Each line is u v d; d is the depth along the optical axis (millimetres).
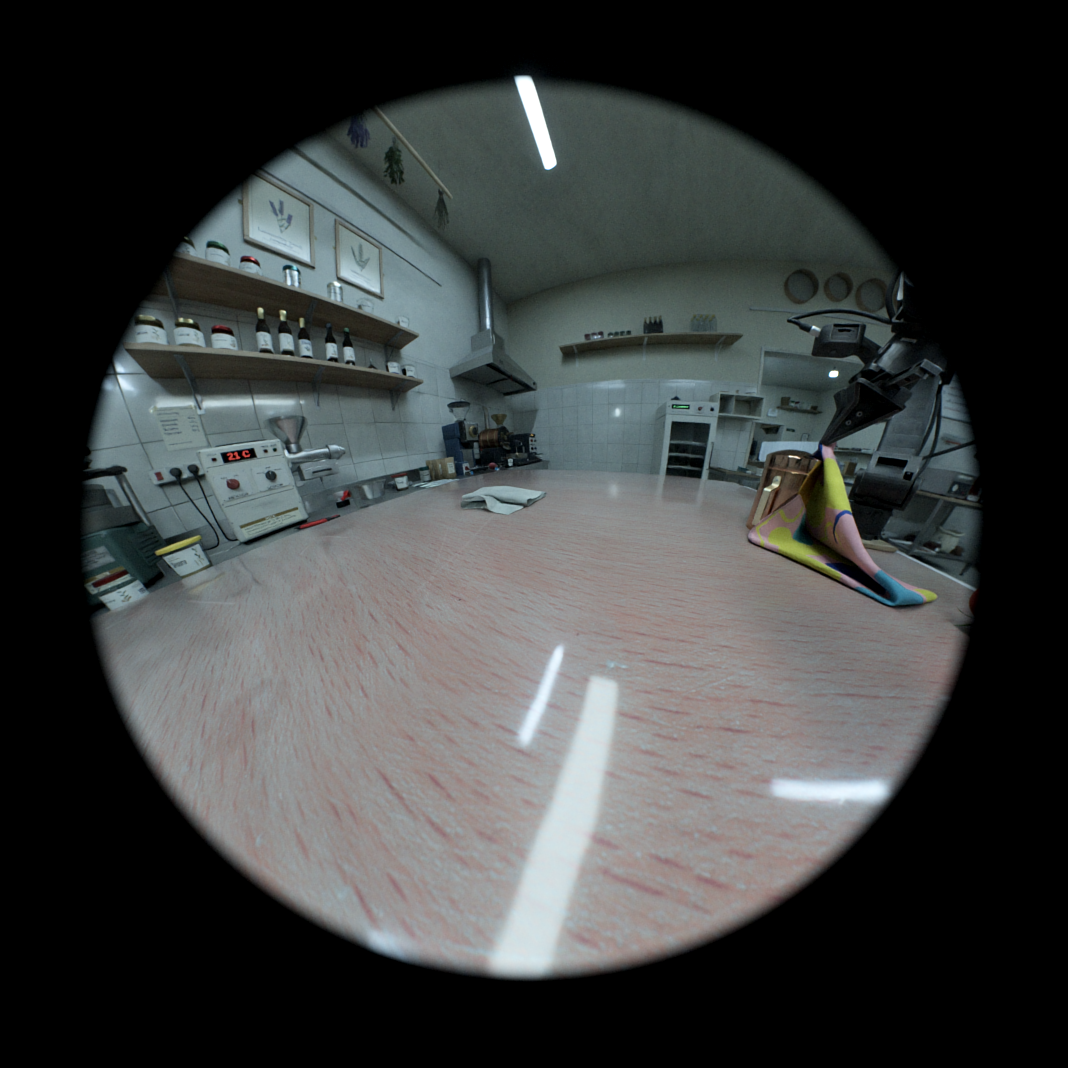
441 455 1545
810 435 2947
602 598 146
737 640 89
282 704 57
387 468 1121
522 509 379
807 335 783
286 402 535
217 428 329
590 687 84
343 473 866
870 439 1509
